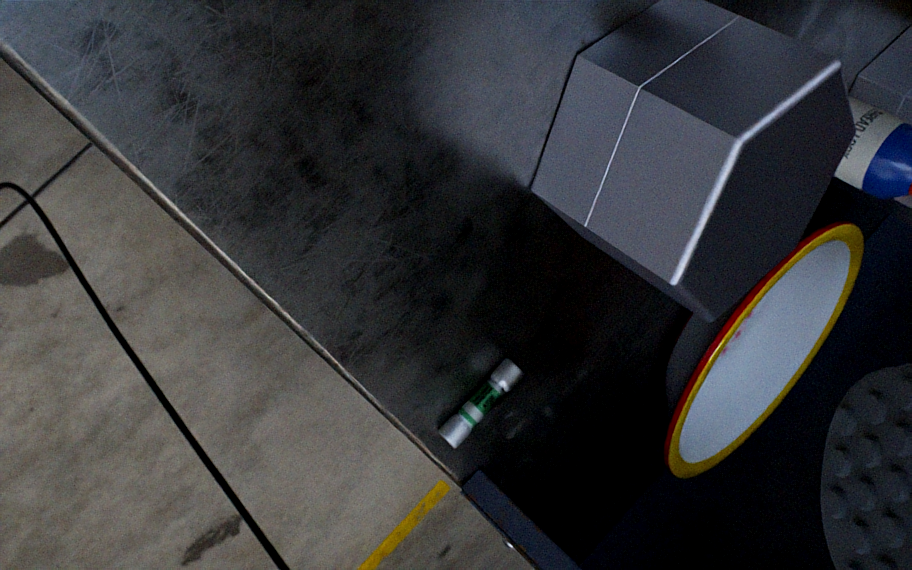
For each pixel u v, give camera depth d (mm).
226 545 1899
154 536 1719
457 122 335
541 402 521
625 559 730
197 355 1534
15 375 1303
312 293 332
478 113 341
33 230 1197
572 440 585
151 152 253
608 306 512
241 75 259
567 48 356
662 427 698
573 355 516
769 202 365
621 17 370
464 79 325
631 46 361
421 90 313
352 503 2165
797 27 484
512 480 554
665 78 345
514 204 391
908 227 795
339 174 308
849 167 487
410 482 2308
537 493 594
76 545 1585
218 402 1636
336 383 1853
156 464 1613
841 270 649
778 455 732
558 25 345
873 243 798
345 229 325
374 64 292
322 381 1817
